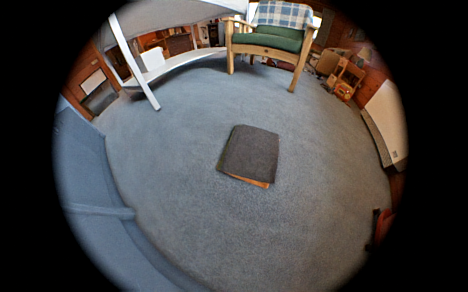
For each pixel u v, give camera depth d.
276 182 0.334
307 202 0.282
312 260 0.157
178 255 0.202
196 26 1.988
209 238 0.244
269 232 0.247
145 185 0.330
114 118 0.665
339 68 0.888
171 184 0.338
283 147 0.408
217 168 0.360
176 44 1.772
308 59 1.818
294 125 0.477
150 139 0.459
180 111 0.562
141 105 0.687
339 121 0.518
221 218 0.280
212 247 0.228
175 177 0.353
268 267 0.178
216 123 0.489
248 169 0.343
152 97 0.491
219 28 2.238
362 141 0.413
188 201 0.308
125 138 0.481
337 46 1.121
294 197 0.299
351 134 0.449
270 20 0.481
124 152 0.421
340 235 0.176
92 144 0.281
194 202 0.307
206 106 0.569
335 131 0.460
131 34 0.358
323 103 0.634
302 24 0.365
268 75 0.868
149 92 0.454
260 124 0.479
